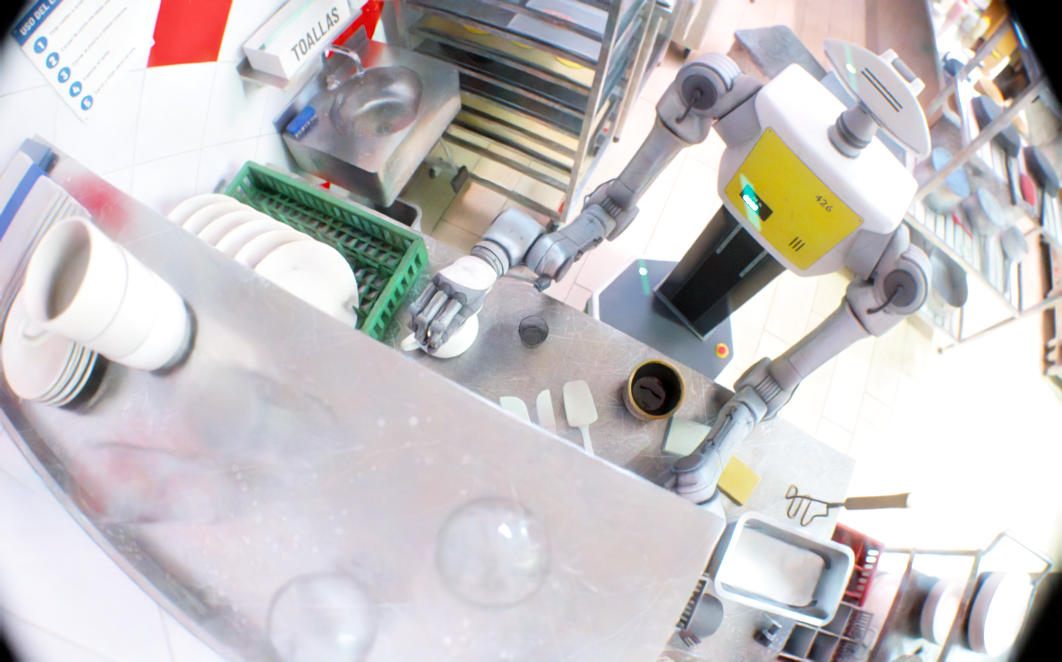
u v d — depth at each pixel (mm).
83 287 272
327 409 419
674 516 406
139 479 390
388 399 423
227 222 905
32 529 266
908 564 1302
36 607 197
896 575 1517
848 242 750
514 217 845
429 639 372
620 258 2109
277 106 1159
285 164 1327
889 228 664
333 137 1221
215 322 434
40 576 228
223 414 412
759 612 943
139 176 840
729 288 1436
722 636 929
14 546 227
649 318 1771
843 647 1250
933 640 1122
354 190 1345
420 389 427
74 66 544
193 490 392
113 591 292
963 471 1904
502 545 396
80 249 320
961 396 2012
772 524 901
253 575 376
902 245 674
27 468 336
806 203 757
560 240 874
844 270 2156
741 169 843
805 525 992
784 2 2722
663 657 762
